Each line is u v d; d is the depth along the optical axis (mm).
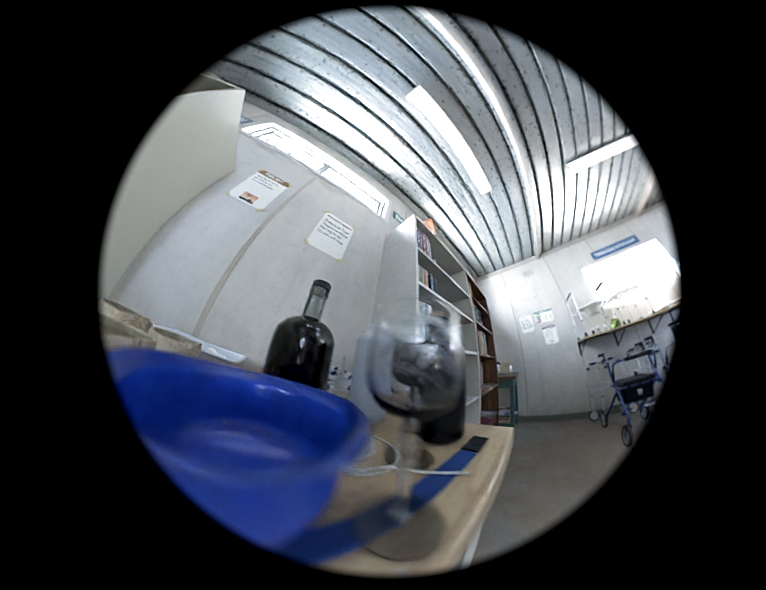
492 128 705
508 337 1982
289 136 737
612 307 771
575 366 1021
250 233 447
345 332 634
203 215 302
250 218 453
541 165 817
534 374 1433
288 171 639
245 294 394
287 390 122
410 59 335
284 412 106
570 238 1472
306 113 681
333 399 118
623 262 732
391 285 740
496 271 2583
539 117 446
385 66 394
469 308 1119
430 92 558
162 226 173
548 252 1812
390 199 1405
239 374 100
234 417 74
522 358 1672
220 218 356
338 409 101
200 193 284
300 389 128
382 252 996
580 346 1058
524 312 1915
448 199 1488
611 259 896
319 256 660
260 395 105
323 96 575
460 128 787
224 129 192
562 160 669
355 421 74
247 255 426
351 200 960
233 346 320
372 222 1042
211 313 295
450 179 1264
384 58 342
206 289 296
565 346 1234
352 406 97
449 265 1273
